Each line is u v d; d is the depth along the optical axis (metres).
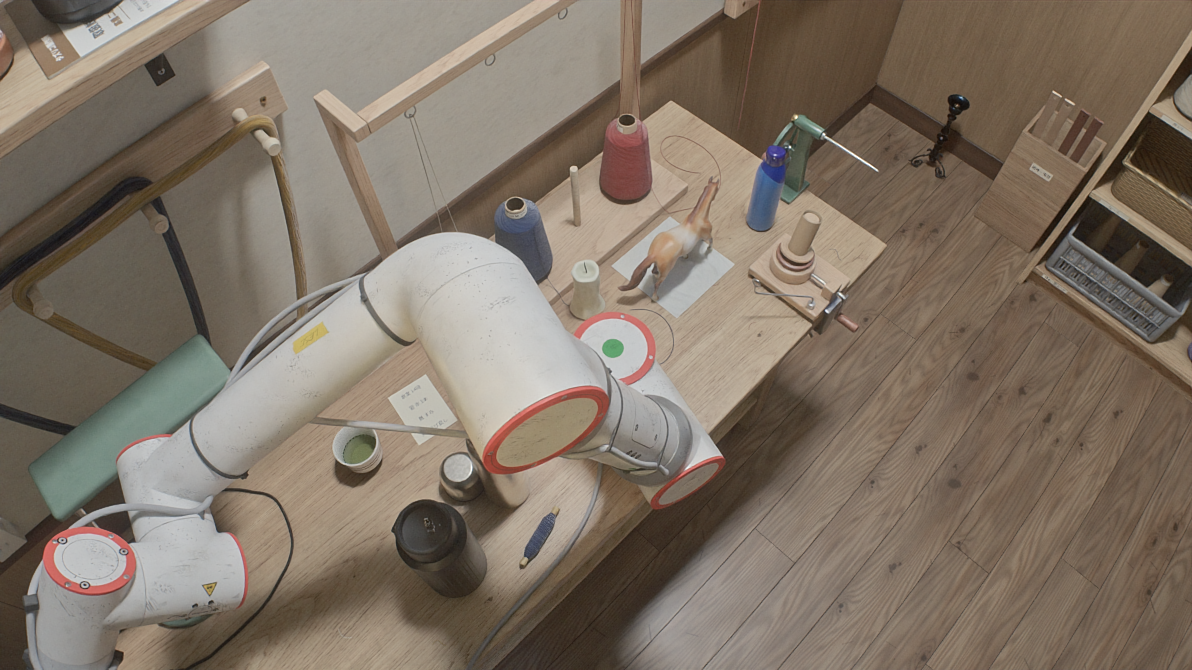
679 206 1.456
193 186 0.898
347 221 1.146
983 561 1.878
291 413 0.708
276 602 1.091
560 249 1.382
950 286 2.308
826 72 2.227
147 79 0.767
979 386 2.133
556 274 1.354
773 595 1.855
